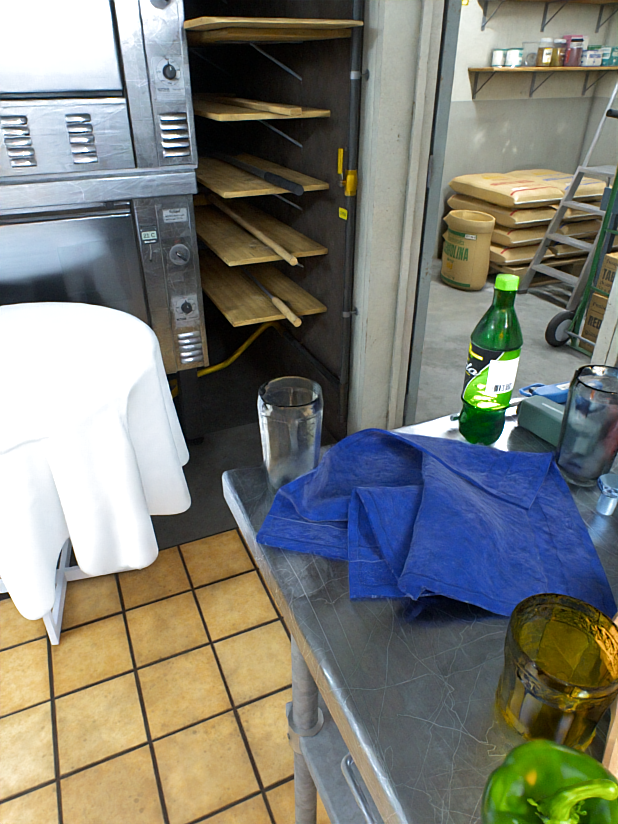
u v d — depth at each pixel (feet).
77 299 5.982
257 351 10.193
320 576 1.922
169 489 4.765
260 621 5.251
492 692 1.565
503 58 12.651
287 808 3.931
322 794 2.734
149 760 4.206
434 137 5.509
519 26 12.874
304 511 2.103
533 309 11.851
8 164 5.193
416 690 1.571
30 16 4.762
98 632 5.159
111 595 5.517
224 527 6.322
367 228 5.773
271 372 9.495
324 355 7.517
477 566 1.862
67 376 4.119
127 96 5.327
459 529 1.947
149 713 4.511
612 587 1.875
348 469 2.403
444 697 1.553
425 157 5.546
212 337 10.727
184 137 5.887
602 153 14.619
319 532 2.083
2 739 4.343
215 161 7.898
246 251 6.682
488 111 13.560
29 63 4.906
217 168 7.365
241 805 3.947
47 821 3.871
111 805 3.952
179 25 5.227
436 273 13.915
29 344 4.596
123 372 4.152
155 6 5.085
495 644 1.694
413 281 6.181
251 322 6.815
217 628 5.189
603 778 1.119
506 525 2.085
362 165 5.690
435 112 5.427
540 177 13.261
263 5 6.985
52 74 5.004
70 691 4.679
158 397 4.439
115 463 4.043
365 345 6.338
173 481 4.772
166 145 5.638
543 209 12.381
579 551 1.995
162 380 5.044
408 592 1.778
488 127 13.759
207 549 6.034
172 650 4.995
